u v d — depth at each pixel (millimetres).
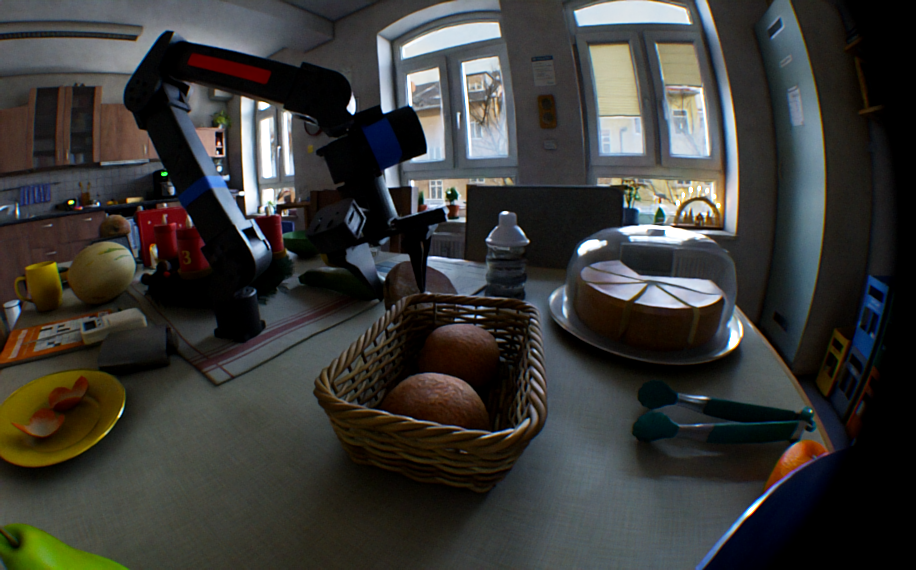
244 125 3974
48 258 2038
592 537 88
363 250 408
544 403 143
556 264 682
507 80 2058
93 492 111
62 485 102
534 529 108
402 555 108
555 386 241
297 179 3342
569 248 660
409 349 321
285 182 3847
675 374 197
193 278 444
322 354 346
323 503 148
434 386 192
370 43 2505
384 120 330
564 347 305
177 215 867
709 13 855
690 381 177
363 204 341
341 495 155
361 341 239
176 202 3188
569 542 91
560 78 1654
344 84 324
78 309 441
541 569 80
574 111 1646
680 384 181
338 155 338
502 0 1752
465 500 143
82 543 67
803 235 518
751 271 962
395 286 371
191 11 1825
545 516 115
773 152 765
